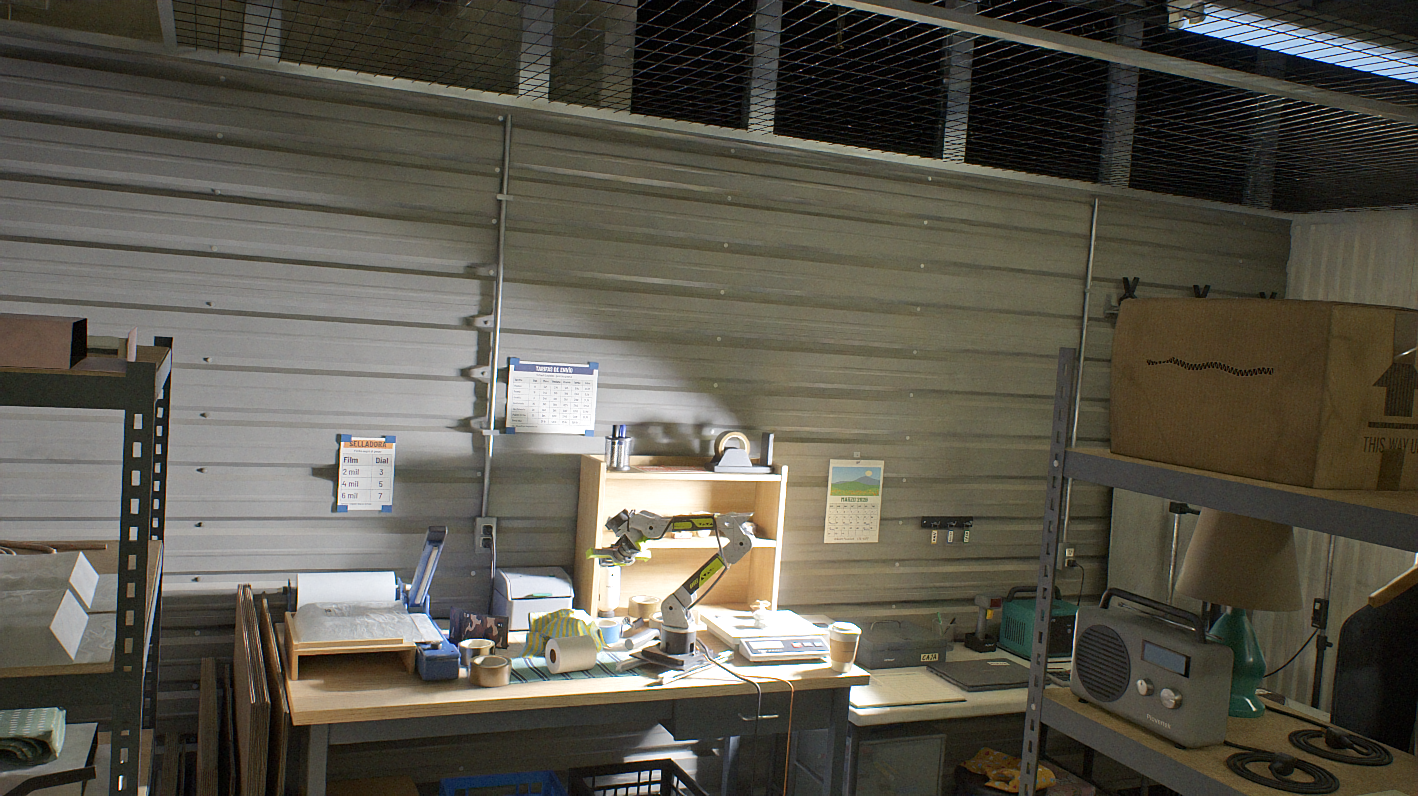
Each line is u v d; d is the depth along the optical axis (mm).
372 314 3312
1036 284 4228
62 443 3008
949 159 4053
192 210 3084
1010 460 4247
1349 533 1441
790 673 3114
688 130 3628
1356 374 1573
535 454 3522
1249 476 1653
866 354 3973
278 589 3144
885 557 4066
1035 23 5430
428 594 3427
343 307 3271
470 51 5425
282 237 3179
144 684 2391
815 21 5639
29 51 2921
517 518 3527
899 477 4083
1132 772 4628
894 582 4091
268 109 3137
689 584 3060
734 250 3747
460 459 3431
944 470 4135
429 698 2708
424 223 3331
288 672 2821
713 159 3673
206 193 3111
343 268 3252
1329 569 4293
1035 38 2254
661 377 3678
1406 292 4277
